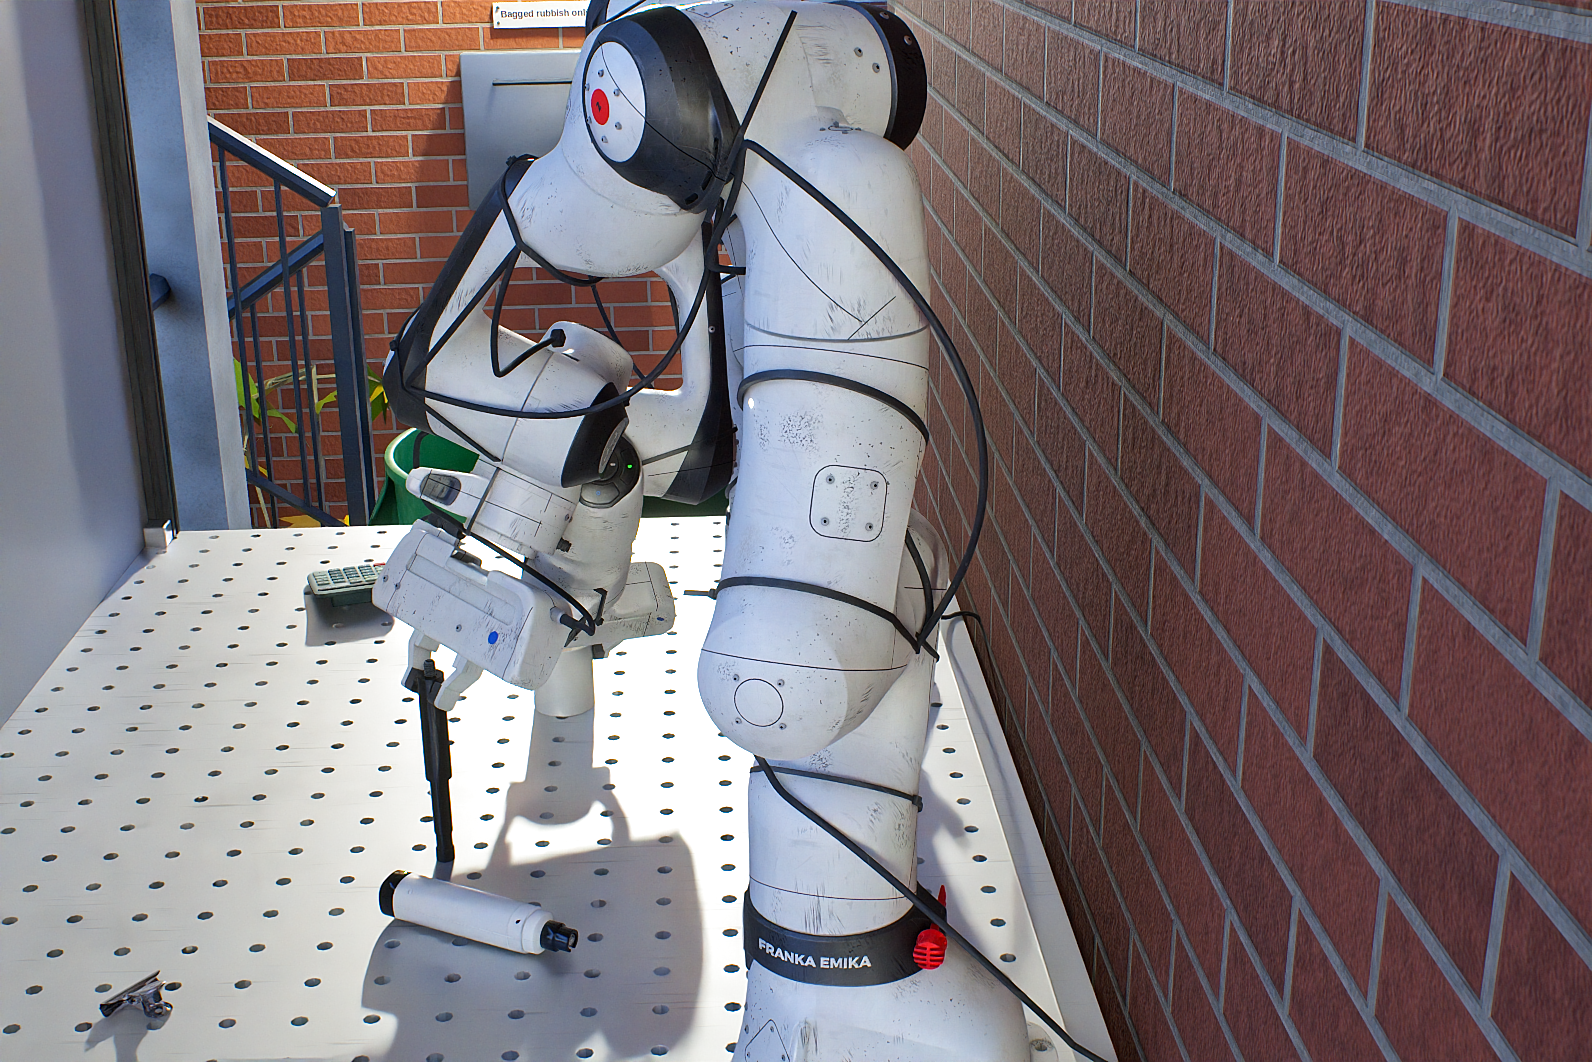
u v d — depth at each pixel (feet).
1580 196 2.057
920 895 4.065
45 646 6.395
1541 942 2.208
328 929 4.821
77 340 6.810
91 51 7.003
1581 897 2.101
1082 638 4.954
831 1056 3.963
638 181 3.586
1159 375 4.027
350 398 14.166
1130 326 4.288
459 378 4.578
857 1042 3.948
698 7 3.574
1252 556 3.371
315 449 14.803
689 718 5.990
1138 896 4.367
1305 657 3.082
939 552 4.041
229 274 18.211
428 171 17.986
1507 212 2.249
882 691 3.654
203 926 4.838
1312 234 2.982
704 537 7.586
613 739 5.889
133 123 8.992
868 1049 3.953
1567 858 2.135
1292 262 3.089
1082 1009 4.460
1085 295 4.785
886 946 3.933
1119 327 4.403
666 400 5.517
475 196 17.923
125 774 5.660
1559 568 2.138
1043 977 4.574
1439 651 2.506
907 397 3.590
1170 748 4.022
